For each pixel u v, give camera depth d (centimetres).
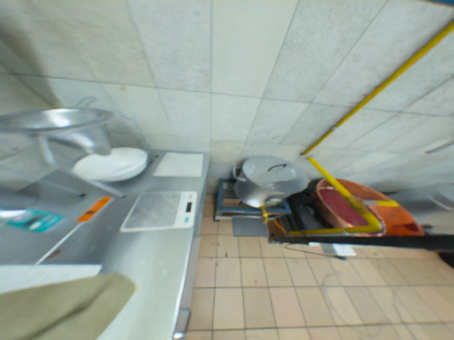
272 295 76.7
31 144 41.4
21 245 28.3
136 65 34.2
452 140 51.8
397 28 27.4
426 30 27.6
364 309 75.4
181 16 26.4
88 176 36.2
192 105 44.3
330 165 78.8
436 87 38.0
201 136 57.9
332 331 67.5
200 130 54.7
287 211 74.5
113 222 34.1
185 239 32.3
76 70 35.4
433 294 84.1
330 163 76.7
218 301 72.6
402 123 49.6
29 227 29.6
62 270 25.5
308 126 51.7
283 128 52.9
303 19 26.5
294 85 37.9
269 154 69.5
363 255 99.9
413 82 36.7
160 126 53.1
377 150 64.8
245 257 91.7
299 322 69.0
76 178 45.4
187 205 38.9
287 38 29.1
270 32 28.3
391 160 72.7
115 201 39.3
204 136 57.9
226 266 86.2
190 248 31.0
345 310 74.3
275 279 83.0
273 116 47.7
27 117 27.6
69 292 23.2
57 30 28.5
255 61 33.0
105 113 31.8
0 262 25.7
